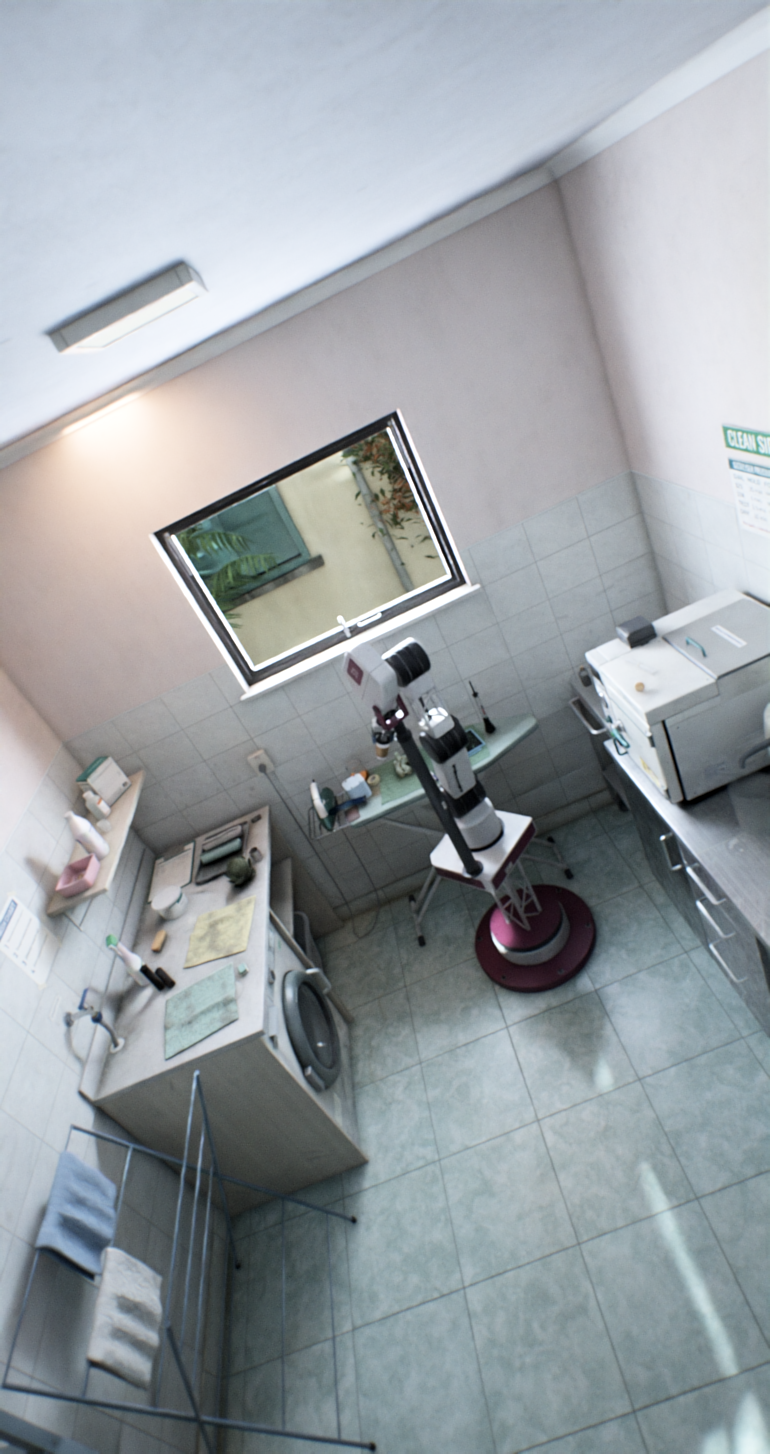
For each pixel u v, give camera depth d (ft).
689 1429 5.749
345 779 11.114
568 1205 7.452
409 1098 9.201
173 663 9.837
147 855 10.967
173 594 9.386
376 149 2.589
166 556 9.331
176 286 2.859
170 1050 7.620
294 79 1.490
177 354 7.811
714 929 7.691
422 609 9.985
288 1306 7.790
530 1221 7.479
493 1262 7.317
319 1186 8.747
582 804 11.965
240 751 10.626
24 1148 6.477
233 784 10.879
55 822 9.155
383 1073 9.660
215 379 8.266
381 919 12.094
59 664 9.619
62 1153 6.486
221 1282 8.193
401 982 10.809
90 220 1.721
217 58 1.210
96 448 8.435
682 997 8.763
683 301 6.497
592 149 6.751
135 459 8.551
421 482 9.369
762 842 6.624
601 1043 8.723
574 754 11.490
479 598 9.999
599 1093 8.248
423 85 2.053
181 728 10.318
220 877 9.927
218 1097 7.767
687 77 5.058
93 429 8.336
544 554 9.824
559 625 10.367
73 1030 7.769
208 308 4.909
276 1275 8.107
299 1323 7.608
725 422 6.730
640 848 10.969
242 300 5.575
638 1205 7.190
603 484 9.476
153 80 1.170
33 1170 6.467
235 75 1.318
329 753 10.853
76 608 9.295
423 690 7.783
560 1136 8.043
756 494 6.737
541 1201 7.589
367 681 7.353
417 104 2.238
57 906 8.223
